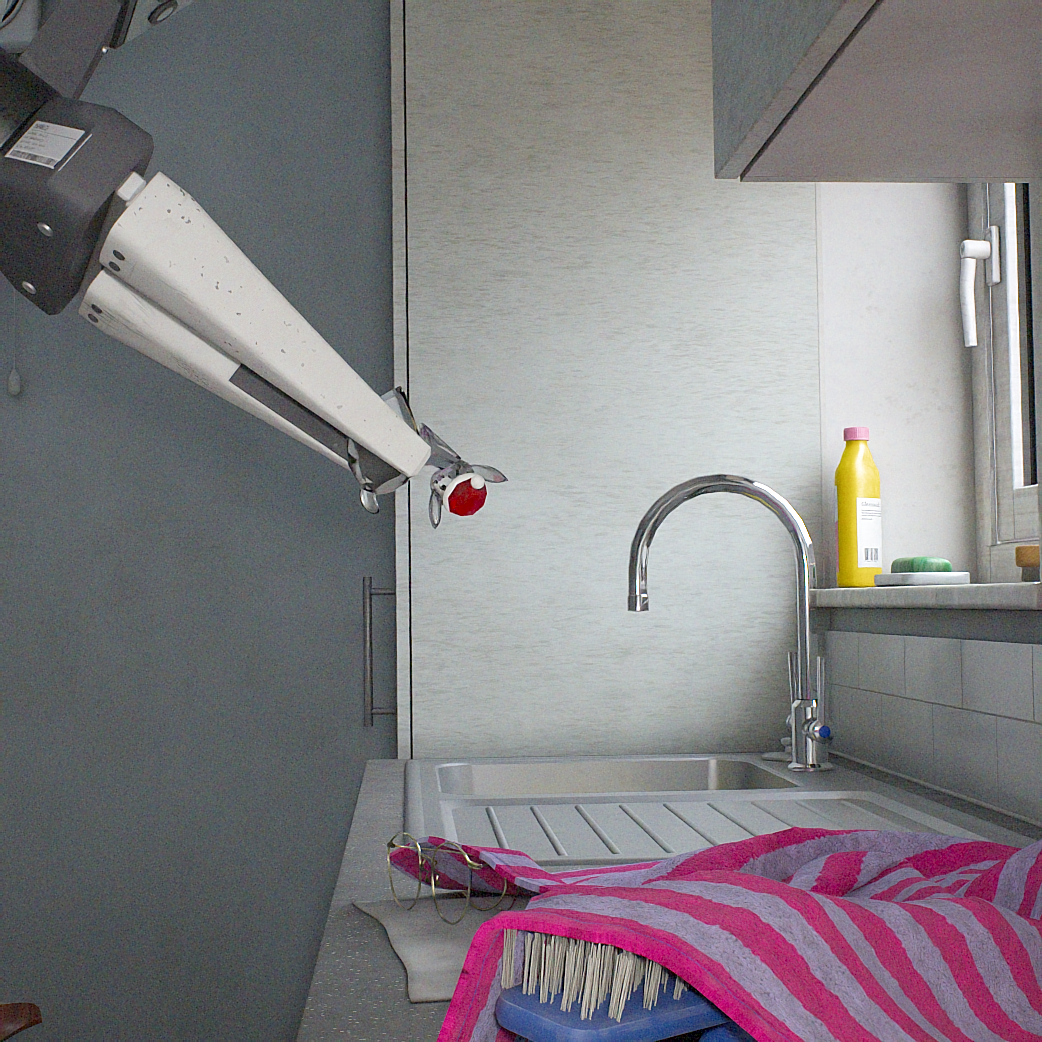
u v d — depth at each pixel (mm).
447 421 2293
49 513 2742
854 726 2165
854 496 2226
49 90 584
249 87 2799
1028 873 984
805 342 2331
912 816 1622
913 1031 690
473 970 630
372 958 998
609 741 2286
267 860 2738
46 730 2725
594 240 2319
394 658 2768
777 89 1086
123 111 2783
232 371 621
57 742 2725
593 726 2285
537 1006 618
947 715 1791
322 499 2773
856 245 2342
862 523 2226
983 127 1168
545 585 2291
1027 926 841
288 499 2769
